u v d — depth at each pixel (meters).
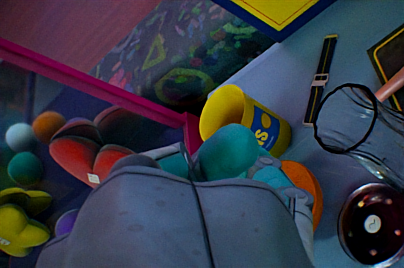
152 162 0.178
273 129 0.784
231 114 0.829
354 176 0.710
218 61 1.117
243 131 0.223
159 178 0.166
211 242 0.151
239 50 1.097
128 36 1.309
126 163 0.176
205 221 0.156
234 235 0.154
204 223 0.155
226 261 0.148
